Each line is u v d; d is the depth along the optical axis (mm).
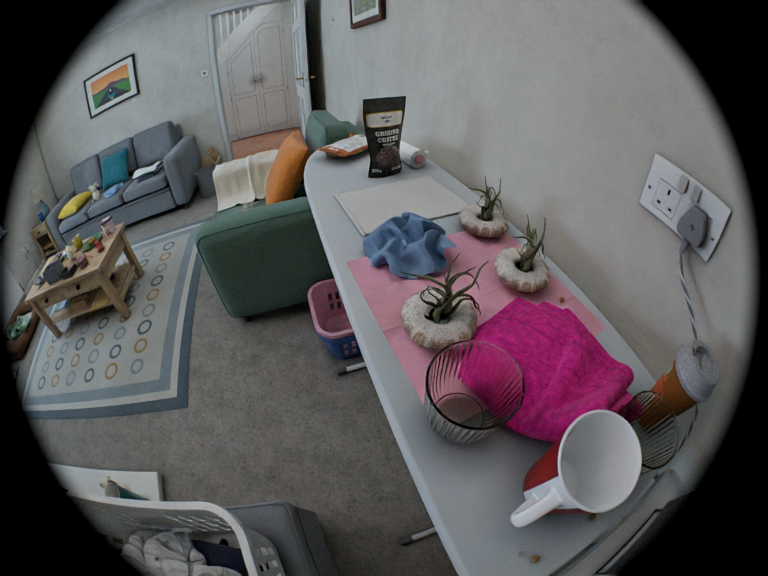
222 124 2855
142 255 2002
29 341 1172
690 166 213
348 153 785
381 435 1087
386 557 708
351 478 951
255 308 1402
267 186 1396
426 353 352
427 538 761
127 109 2169
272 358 1356
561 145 445
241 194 1620
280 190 1310
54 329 1233
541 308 375
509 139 575
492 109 590
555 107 422
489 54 518
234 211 1523
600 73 297
